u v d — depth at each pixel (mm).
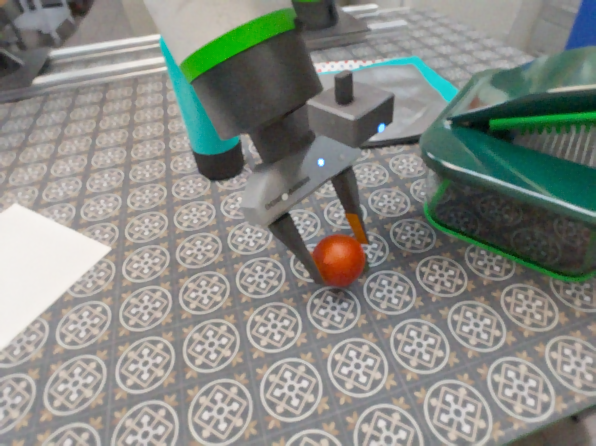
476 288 382
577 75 330
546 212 315
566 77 335
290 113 281
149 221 480
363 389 314
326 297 384
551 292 373
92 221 486
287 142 290
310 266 334
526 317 355
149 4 247
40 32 3501
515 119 358
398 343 343
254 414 304
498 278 390
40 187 546
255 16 237
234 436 292
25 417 309
